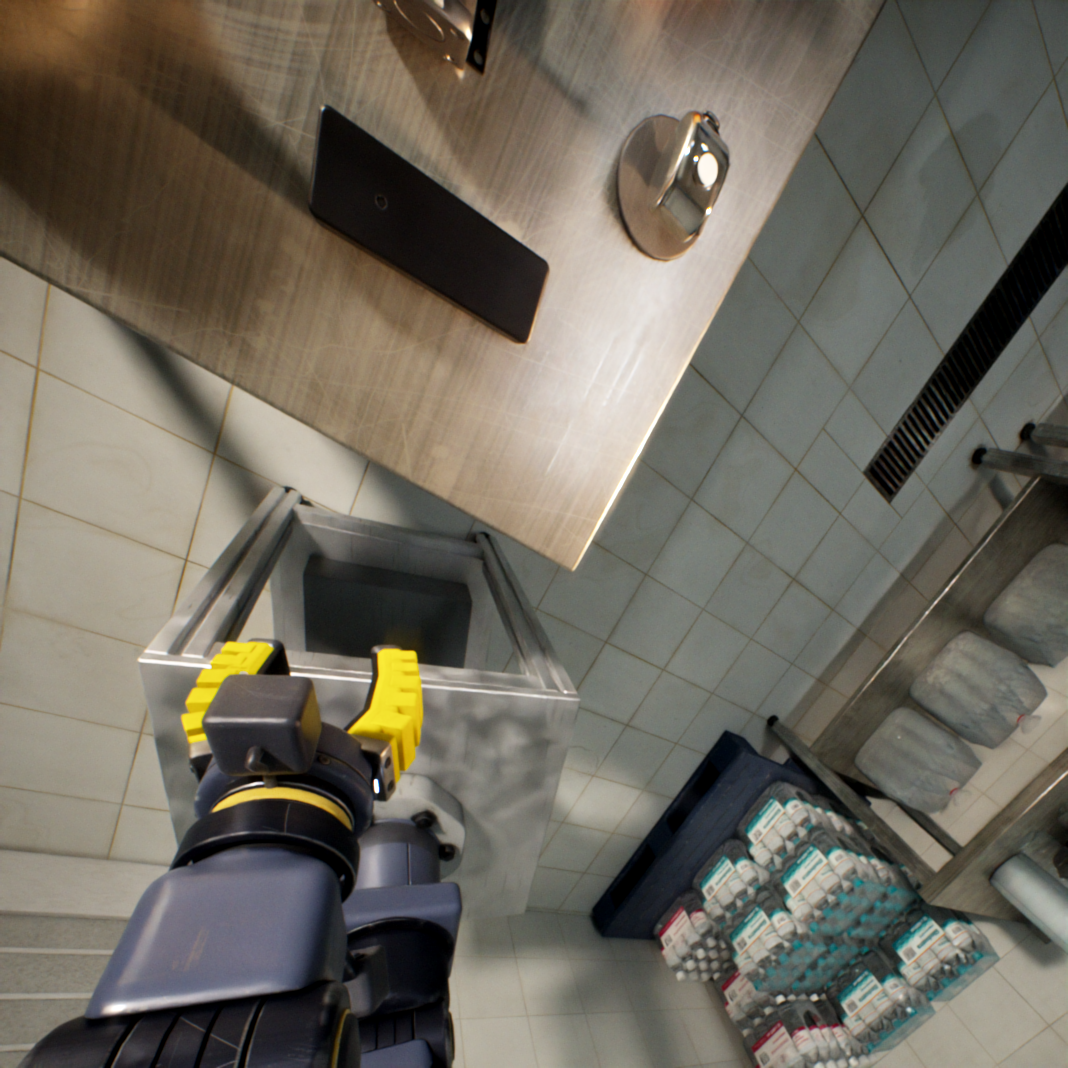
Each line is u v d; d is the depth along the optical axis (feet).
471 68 0.909
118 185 0.844
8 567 2.917
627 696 5.046
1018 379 4.640
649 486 3.975
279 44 0.825
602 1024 5.622
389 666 0.782
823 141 3.175
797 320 3.696
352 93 0.877
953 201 3.627
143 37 0.778
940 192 3.566
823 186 3.304
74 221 0.848
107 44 0.771
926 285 3.883
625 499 3.964
